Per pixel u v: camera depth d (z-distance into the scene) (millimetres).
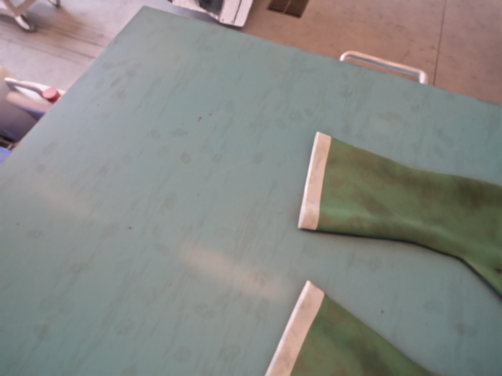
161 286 267
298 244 285
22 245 284
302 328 249
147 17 439
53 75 1574
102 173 320
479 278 272
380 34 1735
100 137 341
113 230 291
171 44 412
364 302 262
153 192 310
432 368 240
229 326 253
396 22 1785
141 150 333
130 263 277
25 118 1138
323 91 374
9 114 1072
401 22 1785
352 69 392
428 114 358
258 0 1877
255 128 347
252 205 303
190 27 429
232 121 352
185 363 241
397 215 294
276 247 284
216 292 265
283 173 320
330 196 305
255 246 284
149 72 388
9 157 328
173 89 375
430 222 291
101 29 1744
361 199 304
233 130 346
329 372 236
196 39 417
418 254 281
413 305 261
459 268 276
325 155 323
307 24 1772
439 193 304
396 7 1851
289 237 288
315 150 325
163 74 386
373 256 280
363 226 283
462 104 366
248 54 404
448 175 307
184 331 251
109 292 265
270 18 1796
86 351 244
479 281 270
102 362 241
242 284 268
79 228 292
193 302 261
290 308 260
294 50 408
